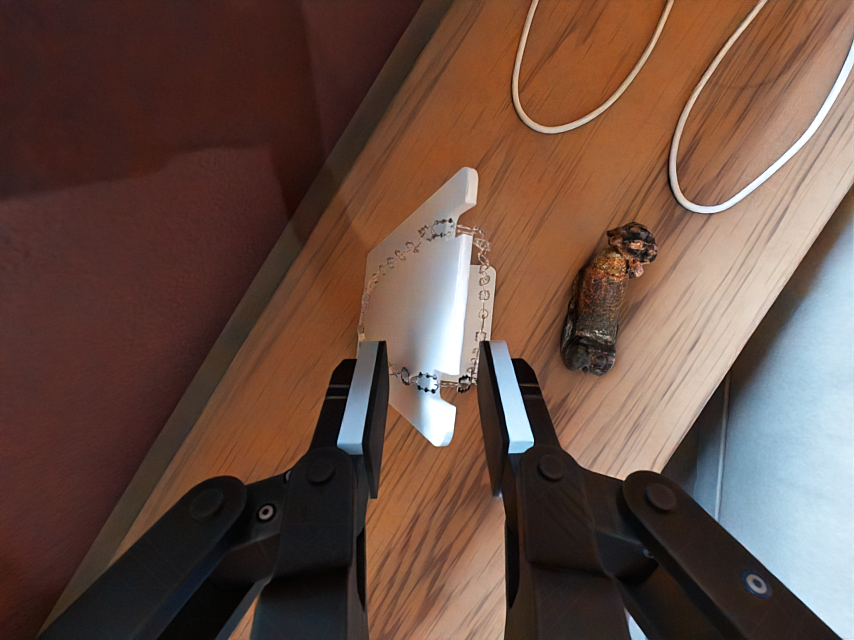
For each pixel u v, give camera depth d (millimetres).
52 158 121
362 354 99
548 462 70
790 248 194
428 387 97
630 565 69
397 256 132
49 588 237
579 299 195
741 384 411
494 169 220
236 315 249
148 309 186
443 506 213
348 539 59
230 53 152
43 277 138
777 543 348
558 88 217
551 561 57
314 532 60
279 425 232
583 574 53
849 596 304
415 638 211
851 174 191
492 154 221
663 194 205
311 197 248
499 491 88
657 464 197
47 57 108
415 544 214
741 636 51
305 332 233
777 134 198
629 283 205
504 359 98
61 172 126
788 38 200
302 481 68
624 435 201
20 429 163
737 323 195
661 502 64
